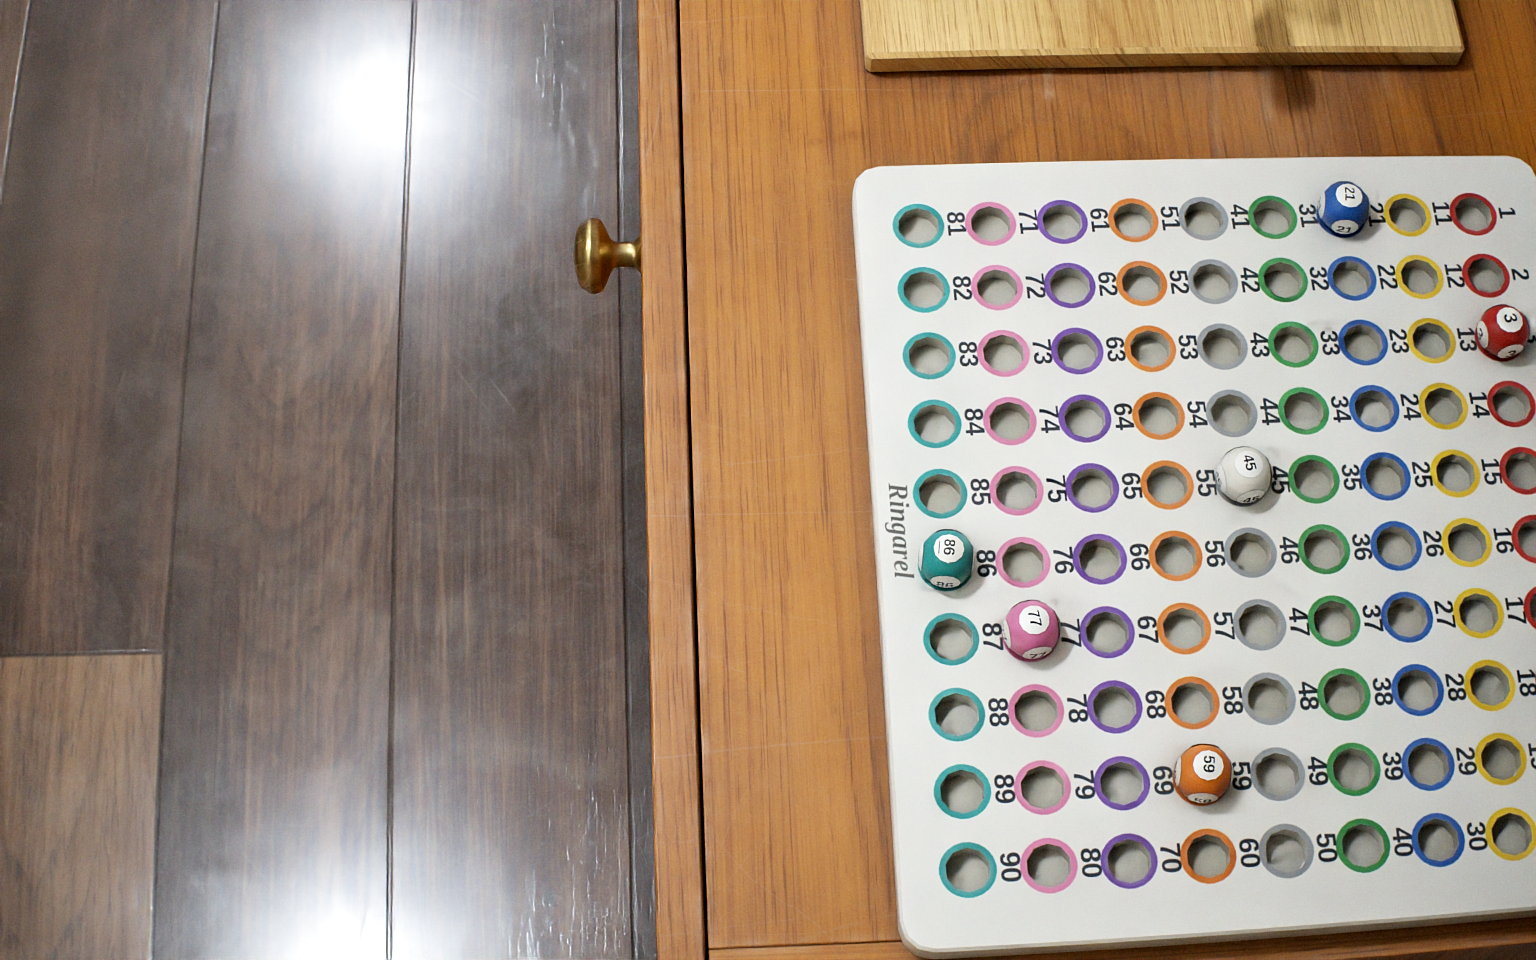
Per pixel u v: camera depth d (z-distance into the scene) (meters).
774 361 0.946
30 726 1.716
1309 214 0.961
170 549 1.778
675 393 0.942
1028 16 1.002
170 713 1.722
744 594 0.904
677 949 0.847
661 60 1.010
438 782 1.701
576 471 1.807
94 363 1.846
